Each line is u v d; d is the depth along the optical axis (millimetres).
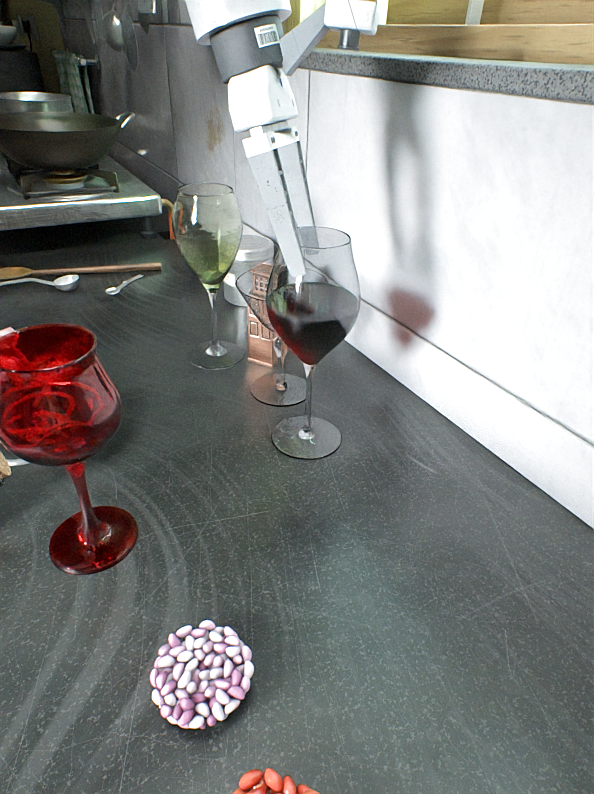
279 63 414
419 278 624
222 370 720
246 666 361
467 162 523
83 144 1008
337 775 331
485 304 547
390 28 708
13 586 433
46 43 2330
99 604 422
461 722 359
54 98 1289
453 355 607
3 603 421
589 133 417
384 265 674
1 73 2033
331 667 386
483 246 531
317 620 416
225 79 417
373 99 617
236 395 671
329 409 652
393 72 574
